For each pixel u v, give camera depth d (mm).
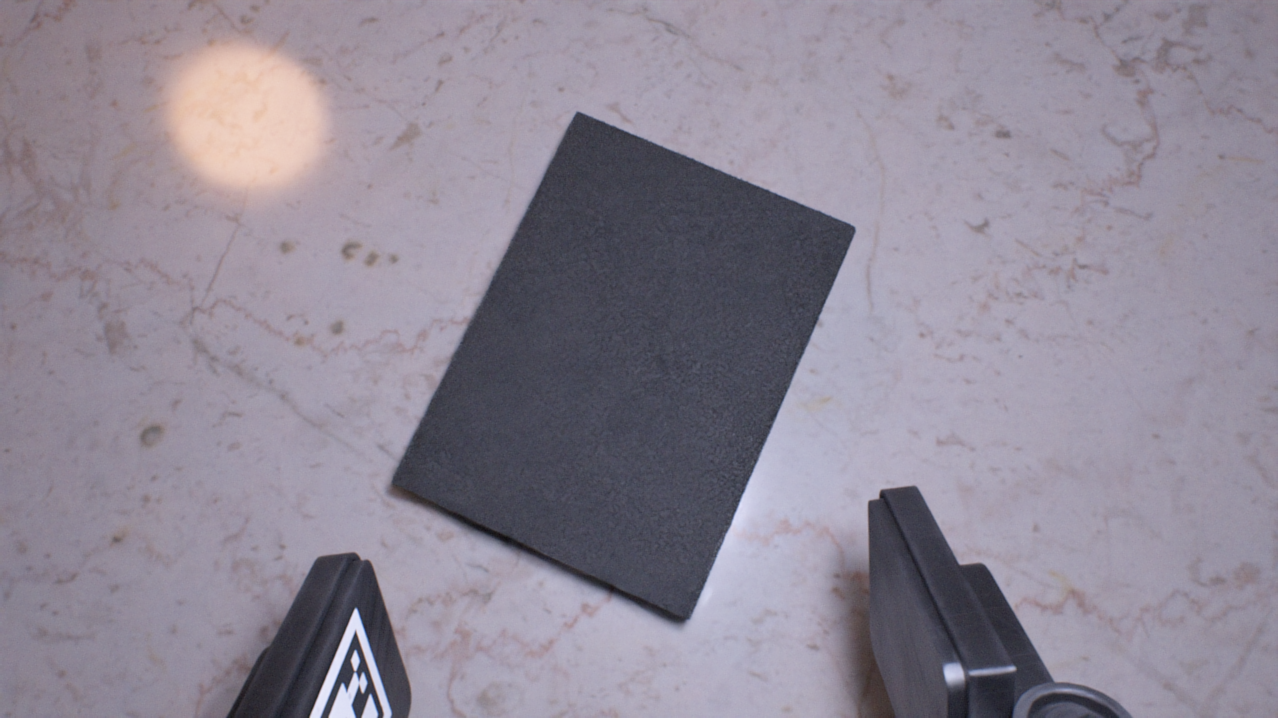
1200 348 235
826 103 249
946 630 106
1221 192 243
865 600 224
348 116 249
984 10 254
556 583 225
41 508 229
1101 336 236
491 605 224
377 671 133
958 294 238
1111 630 222
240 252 242
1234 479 229
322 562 131
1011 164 245
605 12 255
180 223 244
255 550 227
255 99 250
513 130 248
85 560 227
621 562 201
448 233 243
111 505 229
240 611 224
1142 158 245
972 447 231
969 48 252
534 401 208
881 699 219
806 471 230
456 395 208
